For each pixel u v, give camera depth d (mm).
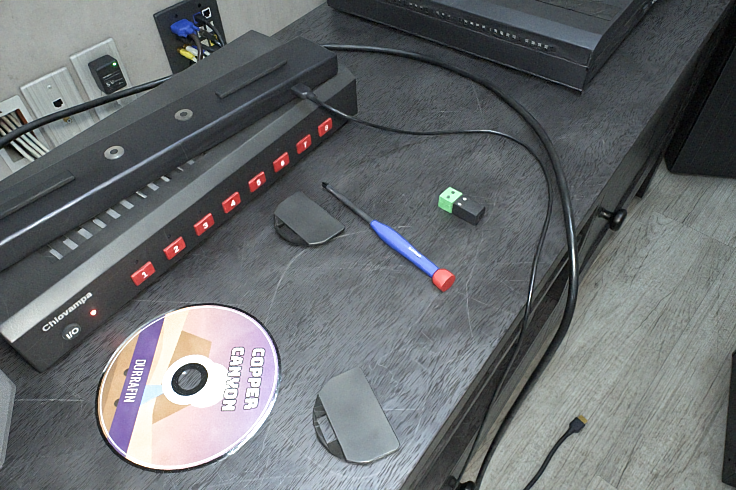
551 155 476
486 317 388
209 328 388
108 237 381
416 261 411
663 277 1123
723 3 662
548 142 488
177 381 362
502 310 392
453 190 454
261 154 449
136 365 370
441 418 342
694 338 1031
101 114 877
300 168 495
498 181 476
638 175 976
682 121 1262
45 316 349
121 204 402
